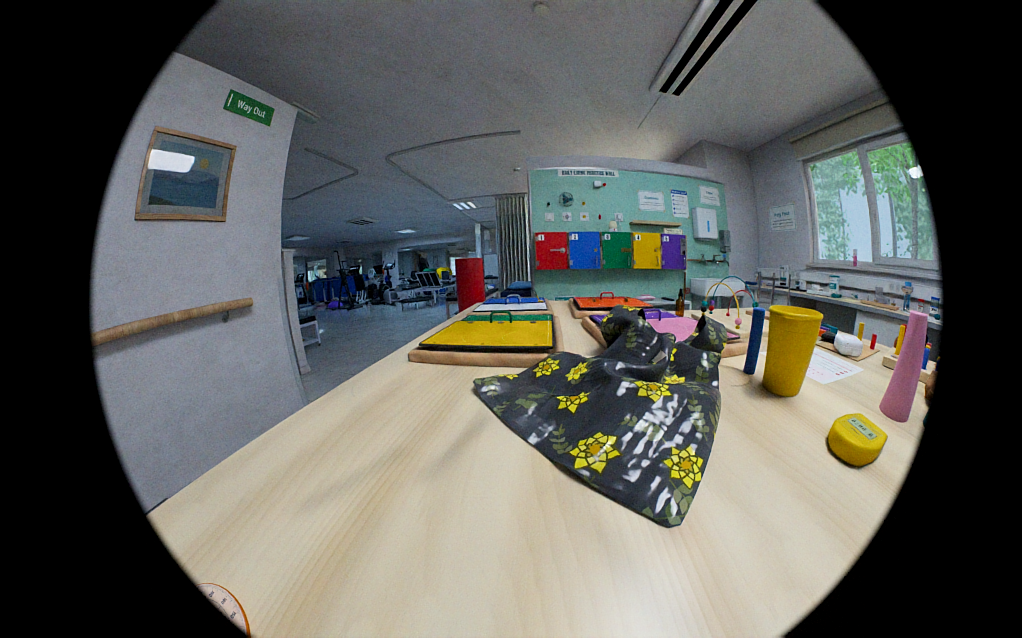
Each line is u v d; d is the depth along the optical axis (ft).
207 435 1.323
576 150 8.991
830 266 3.258
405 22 2.330
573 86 4.873
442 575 0.237
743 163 6.204
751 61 2.030
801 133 3.031
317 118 4.297
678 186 6.740
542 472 0.510
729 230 6.791
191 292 1.422
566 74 4.395
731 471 0.364
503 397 0.883
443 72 4.116
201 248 1.543
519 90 5.135
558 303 3.192
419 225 23.791
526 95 5.374
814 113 2.122
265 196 2.625
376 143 6.927
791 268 5.059
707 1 1.122
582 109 5.970
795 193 4.258
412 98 4.926
